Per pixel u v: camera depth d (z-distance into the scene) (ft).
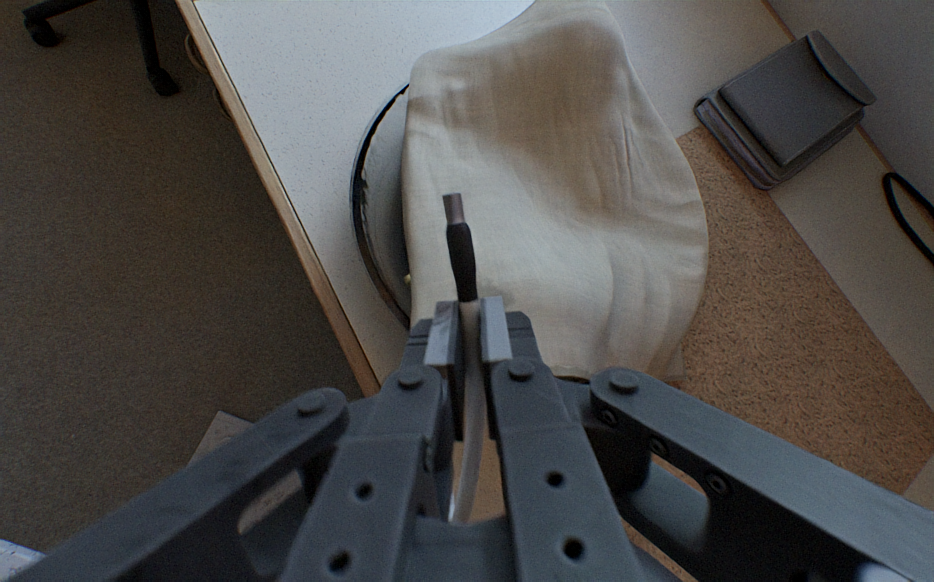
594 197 0.944
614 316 0.774
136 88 3.519
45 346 2.879
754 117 1.267
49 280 2.993
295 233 0.978
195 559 0.189
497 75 0.934
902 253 1.410
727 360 1.134
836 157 1.472
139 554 0.171
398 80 1.161
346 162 1.058
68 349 2.904
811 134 1.282
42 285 2.975
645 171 1.001
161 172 3.373
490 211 0.814
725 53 1.497
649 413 0.221
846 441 1.145
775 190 1.362
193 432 2.929
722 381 1.112
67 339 2.918
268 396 3.094
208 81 3.677
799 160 1.314
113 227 3.182
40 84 3.357
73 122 3.331
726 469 0.183
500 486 0.924
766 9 1.622
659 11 1.481
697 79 1.427
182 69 3.655
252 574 0.214
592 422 0.241
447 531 0.175
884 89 1.492
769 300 1.222
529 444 0.186
